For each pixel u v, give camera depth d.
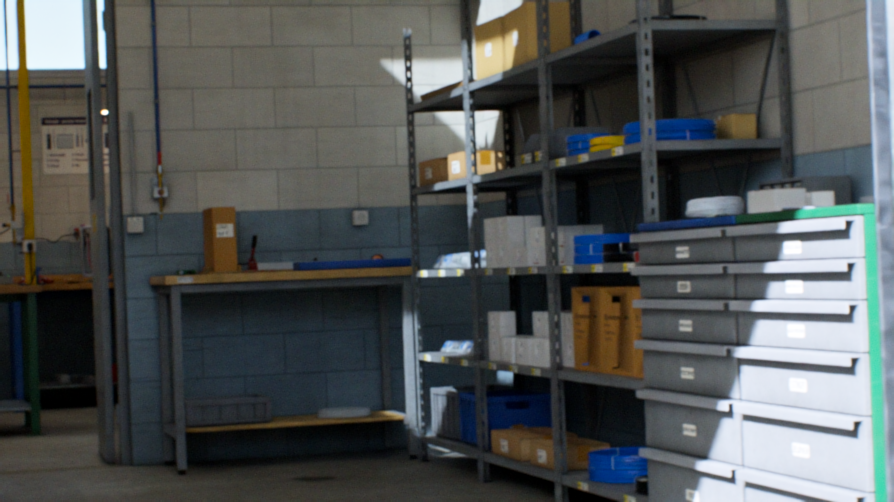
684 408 5.673
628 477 6.705
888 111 2.859
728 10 6.696
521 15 7.363
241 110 9.459
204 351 9.391
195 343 9.380
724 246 5.353
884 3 2.859
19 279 14.233
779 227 4.940
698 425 5.576
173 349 8.796
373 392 9.609
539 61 7.091
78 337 14.358
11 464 9.639
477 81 7.889
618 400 7.882
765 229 5.022
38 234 14.294
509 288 9.121
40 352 14.283
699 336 5.546
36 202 14.294
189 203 9.384
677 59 7.096
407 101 8.978
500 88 8.073
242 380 9.438
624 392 7.812
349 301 9.585
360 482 8.187
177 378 8.796
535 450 7.404
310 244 9.538
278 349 9.487
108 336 9.444
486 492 7.644
